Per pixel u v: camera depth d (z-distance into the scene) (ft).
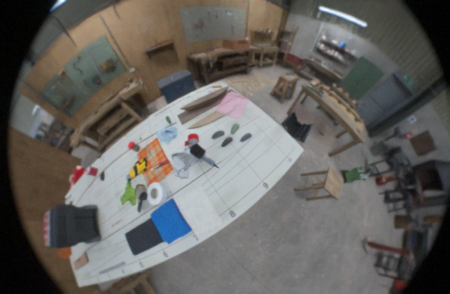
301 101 7.096
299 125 5.926
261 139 2.550
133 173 1.925
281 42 9.760
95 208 1.225
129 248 1.095
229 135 2.594
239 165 2.232
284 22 7.094
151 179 1.986
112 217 1.364
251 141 2.519
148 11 2.129
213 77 7.647
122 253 0.966
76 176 1.738
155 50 4.463
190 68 7.450
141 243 1.228
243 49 6.615
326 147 5.364
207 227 1.602
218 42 6.729
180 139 2.528
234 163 2.253
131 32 2.513
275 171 2.162
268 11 5.383
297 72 11.054
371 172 2.522
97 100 3.564
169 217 1.589
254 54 9.544
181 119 2.785
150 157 2.250
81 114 2.926
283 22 7.064
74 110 2.314
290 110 6.147
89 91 2.731
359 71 4.233
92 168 1.695
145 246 1.214
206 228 1.592
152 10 2.212
